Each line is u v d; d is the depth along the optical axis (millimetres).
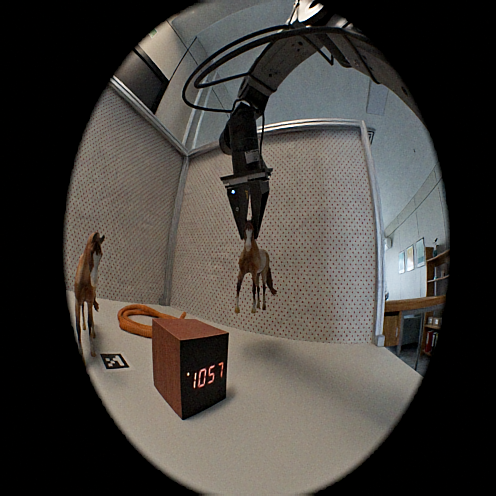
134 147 555
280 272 602
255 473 84
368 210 511
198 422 137
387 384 182
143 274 655
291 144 669
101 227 437
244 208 371
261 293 615
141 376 174
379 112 1488
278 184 660
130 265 585
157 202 728
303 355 394
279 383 256
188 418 138
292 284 579
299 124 638
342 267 522
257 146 326
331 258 542
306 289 558
